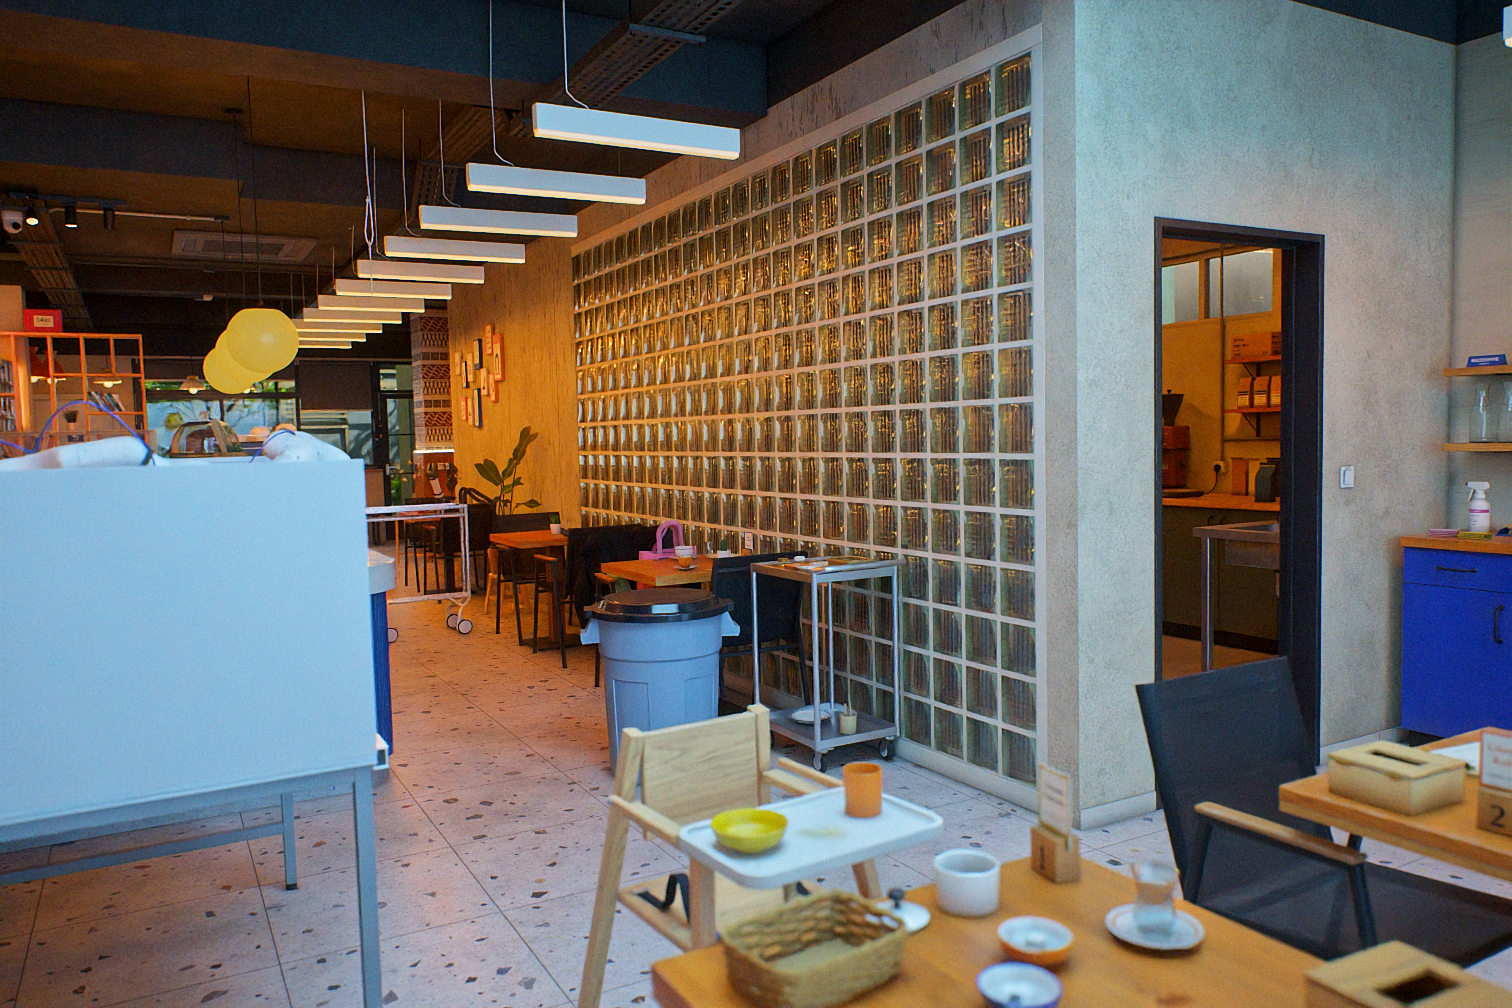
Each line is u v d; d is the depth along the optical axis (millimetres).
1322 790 1875
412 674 6507
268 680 2007
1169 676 5961
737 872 1548
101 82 5532
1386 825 1743
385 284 7775
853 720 4543
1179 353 7601
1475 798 1817
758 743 2074
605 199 4818
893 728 4531
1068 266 3630
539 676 6364
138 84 5576
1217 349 7332
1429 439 4648
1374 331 4421
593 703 5683
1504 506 4546
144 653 1905
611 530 6660
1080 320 3619
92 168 5938
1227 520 6617
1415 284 4546
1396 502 4551
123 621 1887
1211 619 5020
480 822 3953
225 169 6249
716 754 2016
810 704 5093
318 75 4536
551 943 2990
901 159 4387
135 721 1903
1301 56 4117
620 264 6971
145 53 4234
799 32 4985
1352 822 1793
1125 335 3726
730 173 5623
